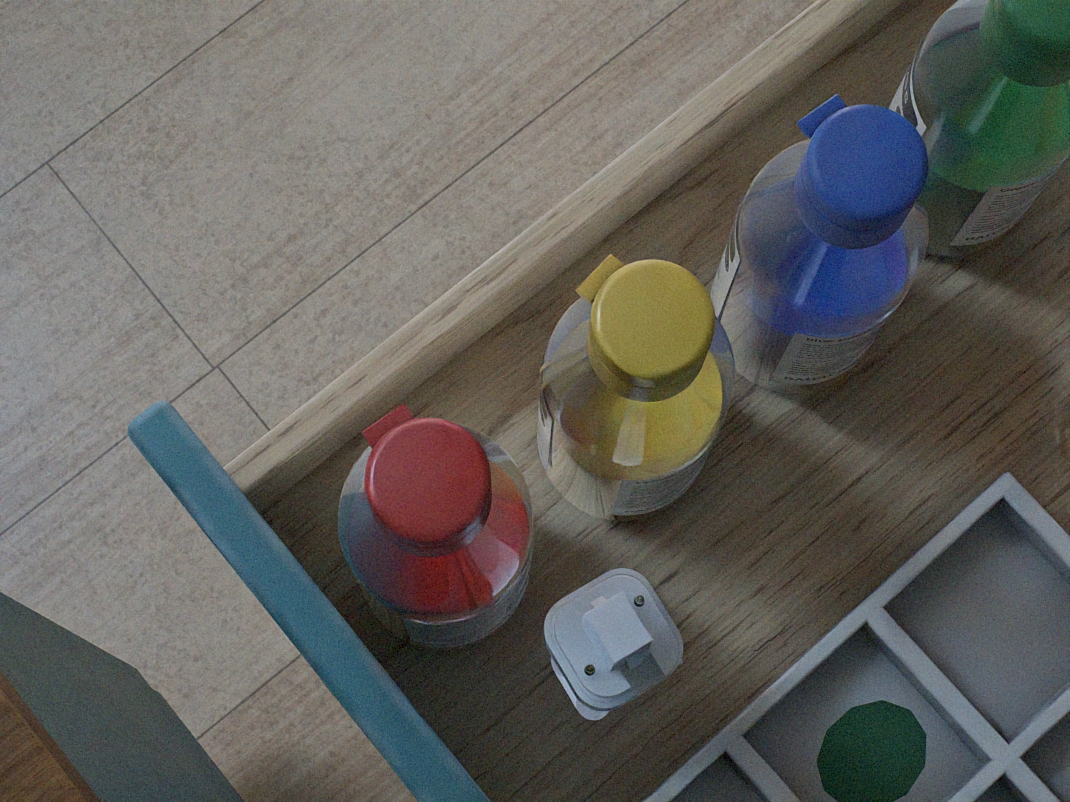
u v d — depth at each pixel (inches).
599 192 28.66
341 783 55.71
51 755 24.85
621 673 23.83
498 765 28.51
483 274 28.39
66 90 59.88
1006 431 29.60
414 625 25.86
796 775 28.37
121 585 56.80
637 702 28.71
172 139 59.59
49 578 56.82
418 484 22.46
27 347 58.22
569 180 59.46
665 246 30.14
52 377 58.04
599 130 59.80
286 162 59.48
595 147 59.68
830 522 29.29
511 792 28.43
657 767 28.52
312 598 23.07
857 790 28.30
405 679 28.75
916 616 28.86
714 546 29.20
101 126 59.66
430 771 22.66
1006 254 30.17
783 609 29.01
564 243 28.58
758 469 29.44
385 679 22.91
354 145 59.62
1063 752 28.47
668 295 22.95
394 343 28.16
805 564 29.16
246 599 56.75
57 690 33.90
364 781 55.72
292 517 29.22
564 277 30.02
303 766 55.79
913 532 29.27
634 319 22.89
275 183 59.34
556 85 60.08
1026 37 23.74
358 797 55.63
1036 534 28.56
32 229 58.97
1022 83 24.76
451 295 28.32
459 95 59.98
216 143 59.58
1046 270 30.13
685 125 28.89
